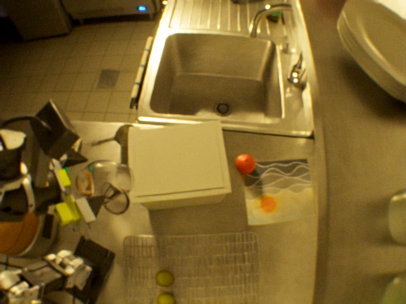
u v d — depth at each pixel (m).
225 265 0.727
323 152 0.229
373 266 0.184
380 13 0.264
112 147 0.882
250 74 1.295
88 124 0.916
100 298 0.698
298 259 0.740
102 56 2.191
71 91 2.058
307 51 0.279
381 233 0.195
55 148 0.296
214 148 0.686
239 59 1.205
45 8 1.920
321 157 0.233
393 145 0.227
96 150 0.879
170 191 0.646
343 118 0.238
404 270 0.178
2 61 2.286
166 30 1.085
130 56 2.176
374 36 0.247
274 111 1.056
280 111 0.966
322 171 0.228
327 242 0.196
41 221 0.666
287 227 0.778
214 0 1.178
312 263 0.732
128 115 1.955
